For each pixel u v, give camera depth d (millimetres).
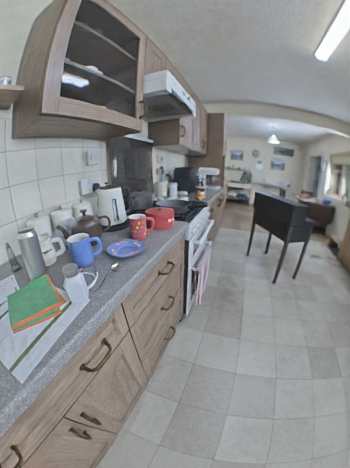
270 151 5069
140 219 678
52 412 180
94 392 327
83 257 489
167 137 1340
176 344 1132
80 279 346
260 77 1371
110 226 793
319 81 988
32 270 374
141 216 741
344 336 919
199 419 609
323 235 3173
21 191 518
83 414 261
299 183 5093
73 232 595
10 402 96
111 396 407
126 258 569
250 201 5563
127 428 531
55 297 352
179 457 386
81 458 182
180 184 1879
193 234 1063
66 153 698
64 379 244
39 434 115
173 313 1011
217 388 796
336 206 2770
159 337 807
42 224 551
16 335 225
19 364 170
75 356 281
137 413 631
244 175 5731
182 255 1000
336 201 2768
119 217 805
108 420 371
